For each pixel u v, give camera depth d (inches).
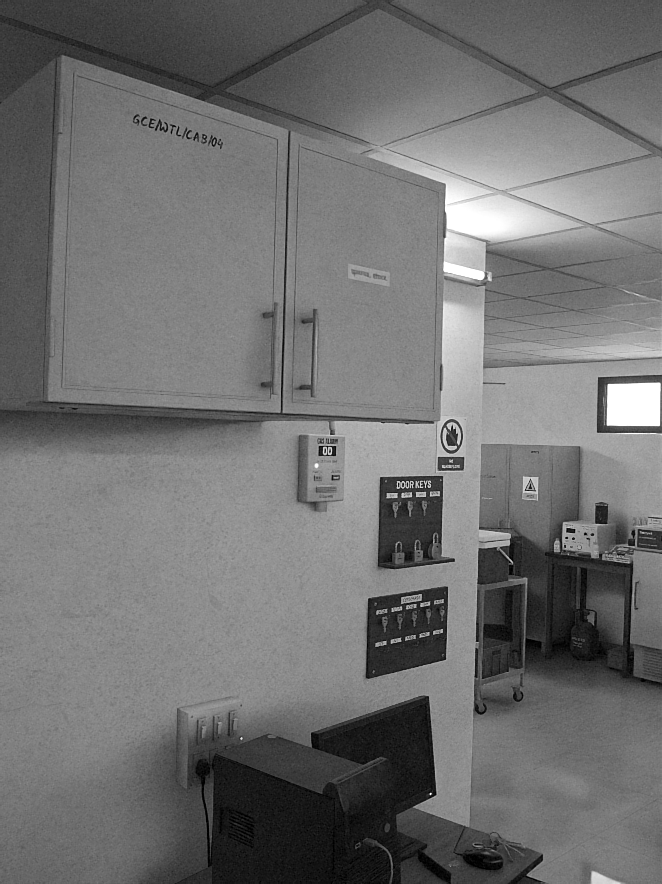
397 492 106.03
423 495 109.34
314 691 97.82
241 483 90.36
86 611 78.41
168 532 84.33
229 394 57.96
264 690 92.82
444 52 60.48
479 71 63.46
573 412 289.89
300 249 62.07
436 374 72.56
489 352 263.77
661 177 87.11
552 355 267.25
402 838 83.68
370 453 103.46
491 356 275.88
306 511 96.61
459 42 58.74
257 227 59.36
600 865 135.40
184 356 55.47
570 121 72.81
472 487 117.08
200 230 56.15
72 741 77.53
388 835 67.03
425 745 87.22
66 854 77.13
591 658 267.74
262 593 92.47
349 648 101.53
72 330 50.14
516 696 223.04
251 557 91.39
